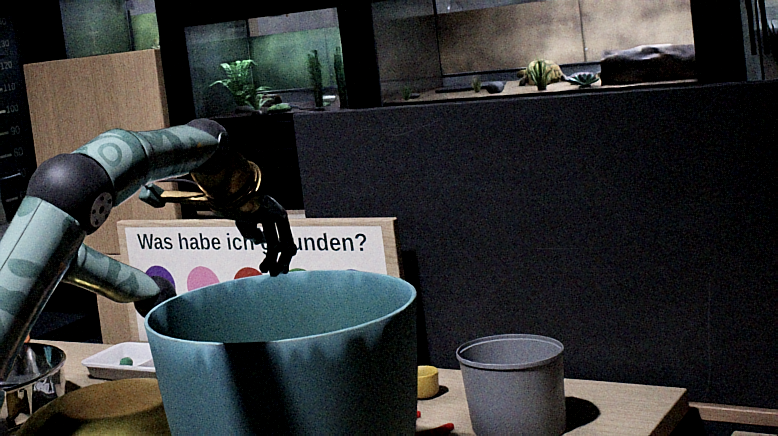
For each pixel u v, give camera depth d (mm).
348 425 1207
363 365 1207
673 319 1634
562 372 1499
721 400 1612
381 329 1217
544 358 1560
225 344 1197
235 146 5125
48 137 2277
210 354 1207
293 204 4991
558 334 1730
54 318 5235
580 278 1700
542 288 1734
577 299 1707
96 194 998
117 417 1501
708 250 1596
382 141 1854
